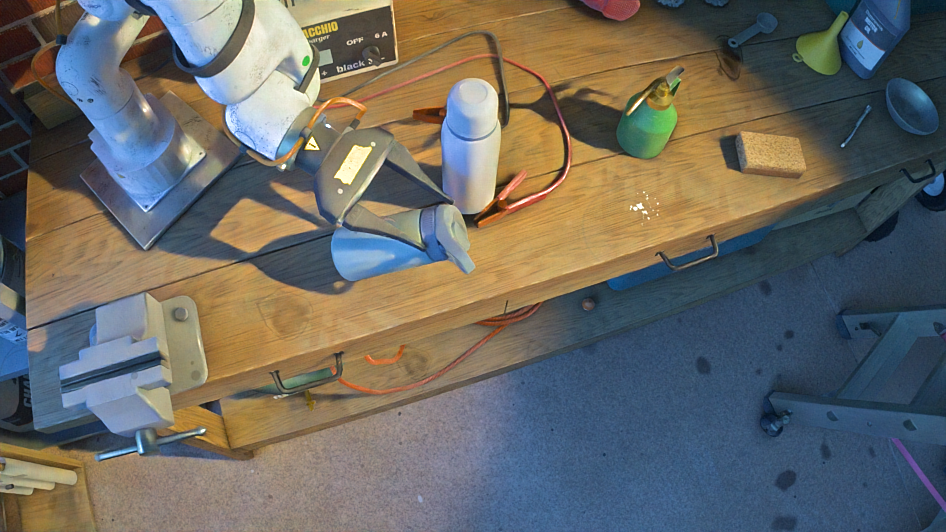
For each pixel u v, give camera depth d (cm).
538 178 87.6
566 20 100.5
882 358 138.2
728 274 156.6
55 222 83.0
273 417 138.9
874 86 99.0
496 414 160.6
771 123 93.5
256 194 85.5
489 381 164.1
